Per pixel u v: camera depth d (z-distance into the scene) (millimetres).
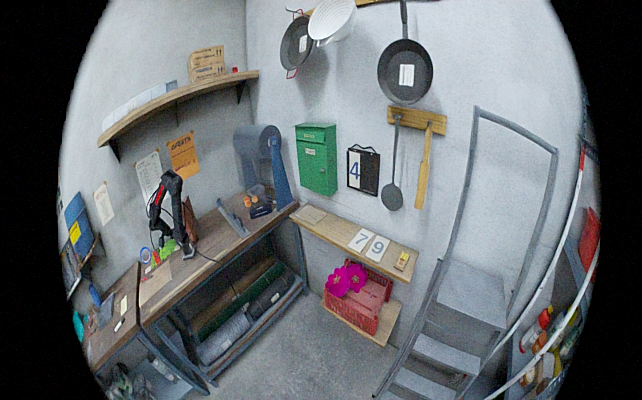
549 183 210
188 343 1059
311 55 774
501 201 437
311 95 872
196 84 715
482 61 331
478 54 331
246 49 1082
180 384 617
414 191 700
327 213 1083
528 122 268
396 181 743
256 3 836
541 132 228
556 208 216
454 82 439
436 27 393
